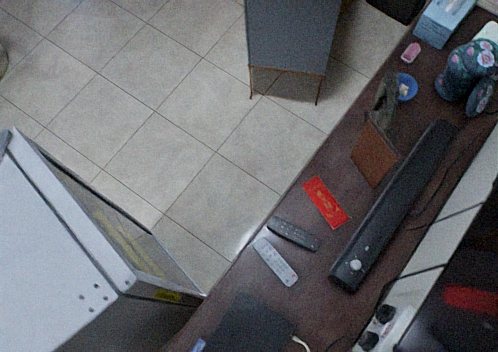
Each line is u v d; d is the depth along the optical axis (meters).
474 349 0.326
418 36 1.098
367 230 0.883
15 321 0.605
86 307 0.608
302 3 1.156
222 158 1.616
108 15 1.832
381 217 0.891
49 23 1.826
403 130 1.022
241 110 1.677
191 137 1.646
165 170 1.606
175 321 1.186
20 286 0.620
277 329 0.846
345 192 0.977
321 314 0.896
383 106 0.950
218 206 1.558
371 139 0.846
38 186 0.684
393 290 0.927
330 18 1.193
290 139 1.634
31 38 1.805
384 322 0.708
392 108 0.836
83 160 1.627
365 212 0.962
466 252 0.491
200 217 1.547
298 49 1.352
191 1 1.845
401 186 0.910
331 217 0.960
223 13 1.821
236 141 1.636
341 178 0.988
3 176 0.673
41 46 1.791
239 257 0.938
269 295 0.911
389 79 0.858
